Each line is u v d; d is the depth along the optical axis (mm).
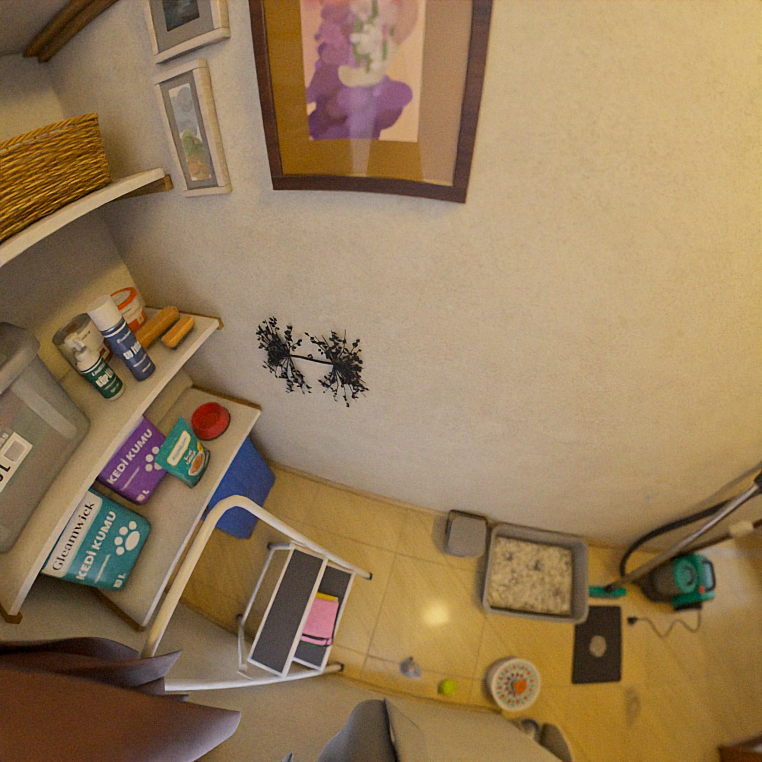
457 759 382
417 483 1084
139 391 500
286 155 350
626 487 736
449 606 1043
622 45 152
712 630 754
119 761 96
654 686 675
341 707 573
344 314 575
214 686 392
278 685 589
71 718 93
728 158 174
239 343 748
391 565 1162
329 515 1305
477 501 1070
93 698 125
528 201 328
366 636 964
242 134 346
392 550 1205
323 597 874
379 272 483
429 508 1259
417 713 642
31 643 128
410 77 244
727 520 715
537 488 876
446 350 569
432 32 199
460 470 916
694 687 606
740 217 210
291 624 657
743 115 132
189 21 203
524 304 444
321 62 246
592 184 281
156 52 232
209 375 940
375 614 1024
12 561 249
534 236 360
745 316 288
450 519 1285
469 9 171
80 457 393
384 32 208
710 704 521
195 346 601
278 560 1154
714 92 135
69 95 283
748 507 618
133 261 616
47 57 204
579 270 370
